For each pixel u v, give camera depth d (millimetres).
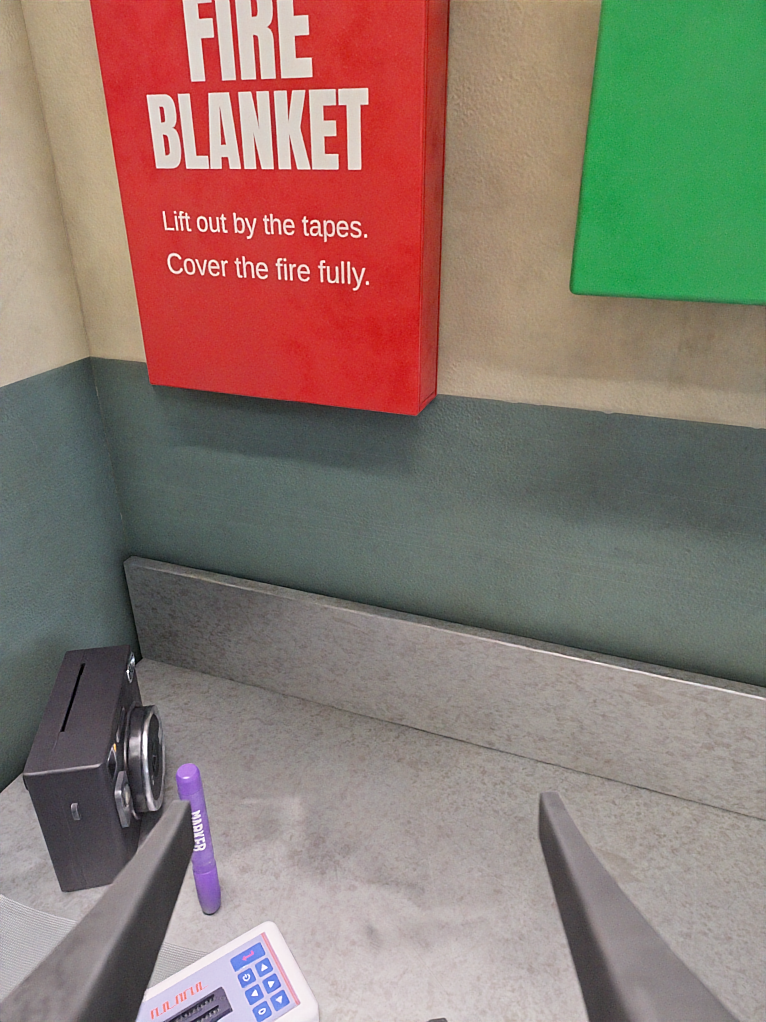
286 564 654
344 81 407
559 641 587
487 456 538
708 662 548
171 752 634
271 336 494
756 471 475
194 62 431
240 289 486
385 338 466
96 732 493
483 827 563
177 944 480
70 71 520
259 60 418
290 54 410
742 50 275
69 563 644
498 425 524
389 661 634
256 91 426
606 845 548
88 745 482
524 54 418
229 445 617
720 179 295
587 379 487
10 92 513
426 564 600
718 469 483
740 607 520
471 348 506
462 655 602
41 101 538
